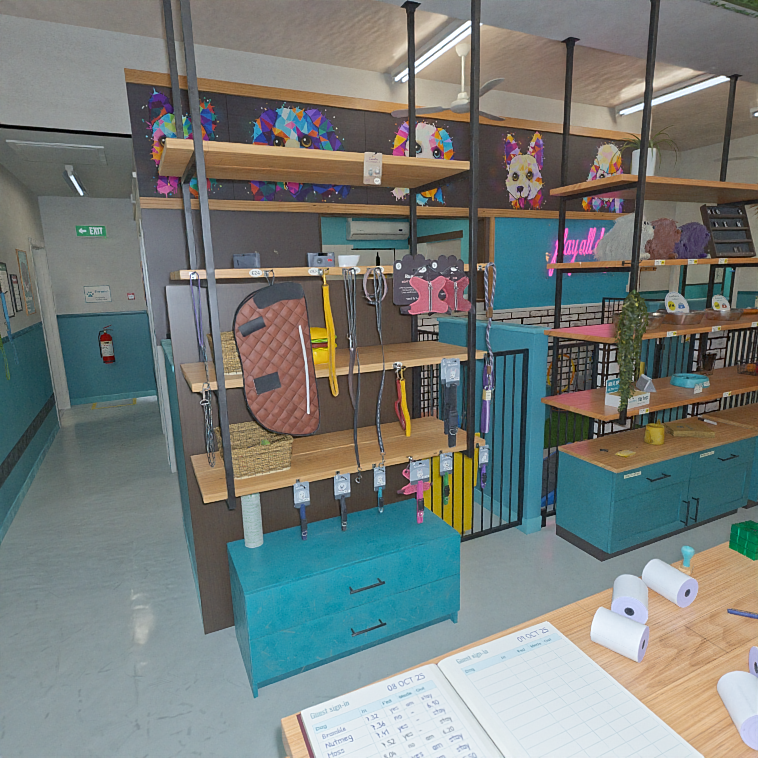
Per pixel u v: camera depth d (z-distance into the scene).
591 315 6.050
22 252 4.927
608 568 2.757
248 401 1.650
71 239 6.476
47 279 6.291
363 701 0.800
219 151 1.537
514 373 2.921
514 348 3.040
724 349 3.639
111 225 6.636
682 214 8.039
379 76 4.470
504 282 5.453
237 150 1.555
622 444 3.003
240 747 1.769
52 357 6.463
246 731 1.830
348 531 2.298
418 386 2.649
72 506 3.719
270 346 1.649
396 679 0.842
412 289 1.889
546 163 5.401
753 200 3.072
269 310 1.625
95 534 3.295
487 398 2.102
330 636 2.049
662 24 2.409
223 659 2.180
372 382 2.469
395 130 4.615
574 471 2.921
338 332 2.347
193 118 1.466
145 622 2.431
